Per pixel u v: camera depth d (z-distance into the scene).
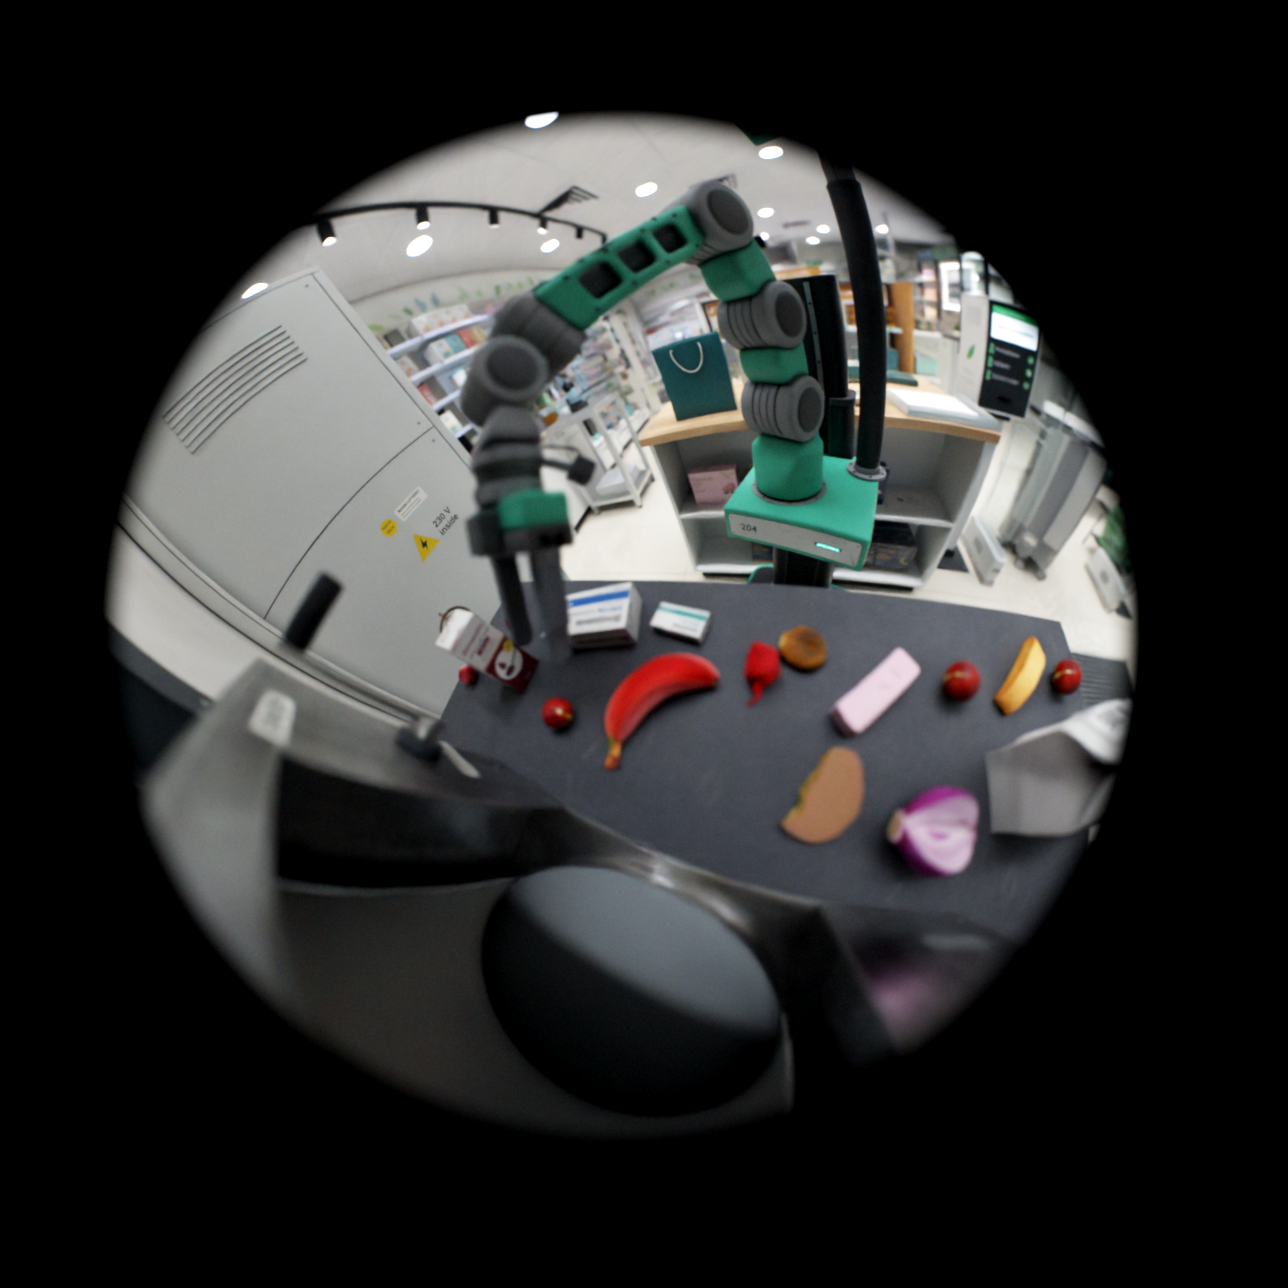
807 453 0.348
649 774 0.256
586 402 1.695
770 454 0.401
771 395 0.299
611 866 0.193
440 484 0.533
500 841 0.227
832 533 0.368
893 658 0.179
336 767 0.090
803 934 0.108
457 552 0.609
